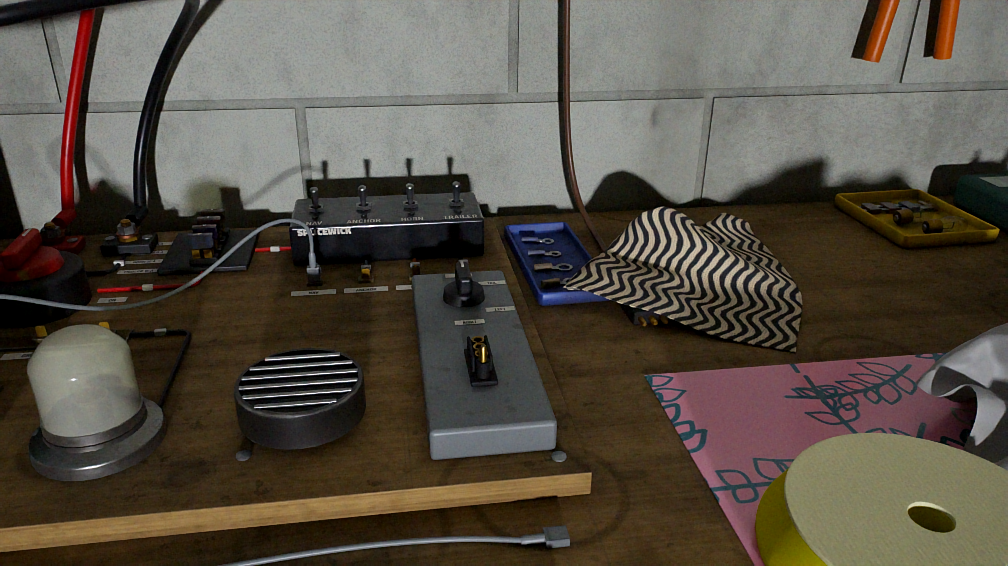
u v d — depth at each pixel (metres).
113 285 0.619
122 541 0.394
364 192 0.667
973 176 0.822
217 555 0.386
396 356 0.527
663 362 0.552
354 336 0.550
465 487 0.413
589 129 0.798
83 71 0.681
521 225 0.753
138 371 0.507
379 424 0.458
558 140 0.798
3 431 0.449
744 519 0.411
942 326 0.604
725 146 0.829
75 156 0.734
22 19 0.447
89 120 0.723
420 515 0.412
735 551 0.392
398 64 0.742
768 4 0.771
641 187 0.834
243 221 0.785
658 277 0.647
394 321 0.570
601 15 0.751
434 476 0.417
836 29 0.792
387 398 0.482
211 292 0.610
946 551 0.349
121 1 0.486
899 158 0.867
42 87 0.705
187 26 0.632
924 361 0.555
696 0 0.758
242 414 0.431
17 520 0.385
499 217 0.803
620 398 0.511
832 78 0.814
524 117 0.782
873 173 0.870
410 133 0.772
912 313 0.622
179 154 0.748
